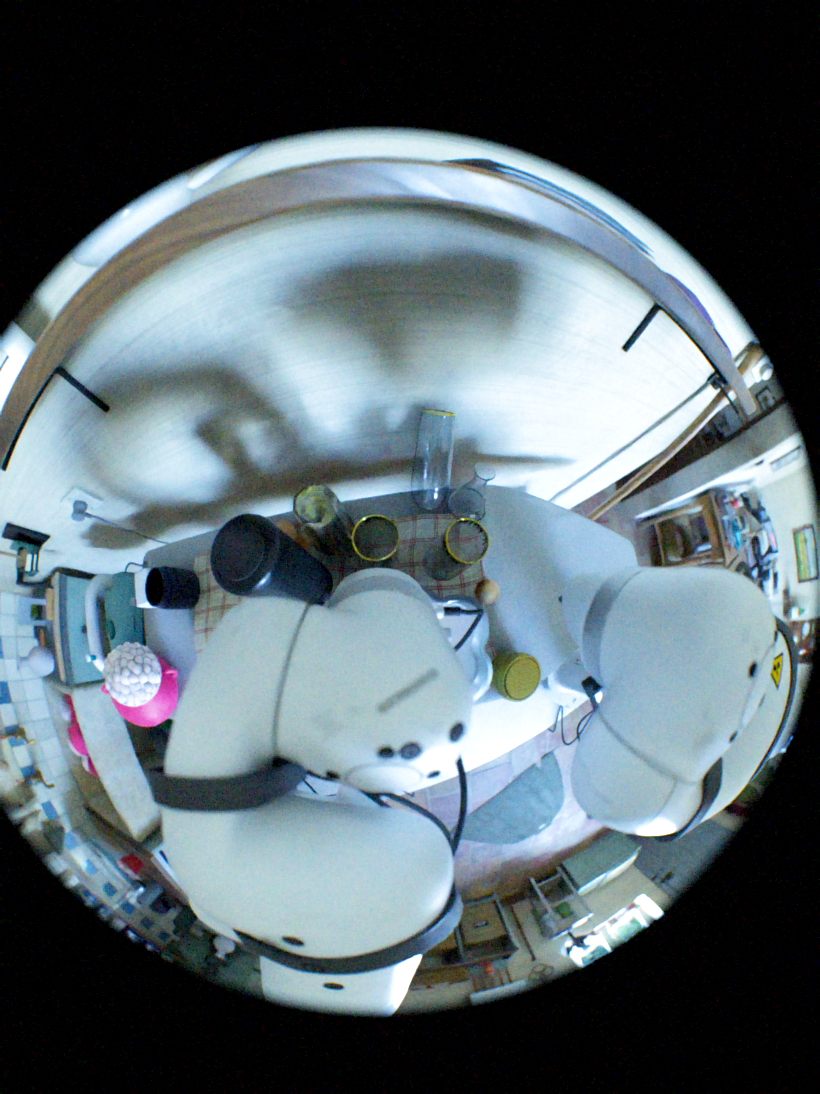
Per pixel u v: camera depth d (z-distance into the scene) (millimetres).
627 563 393
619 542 400
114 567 654
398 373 251
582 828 943
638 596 77
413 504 419
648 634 63
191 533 589
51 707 386
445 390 285
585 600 127
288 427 317
